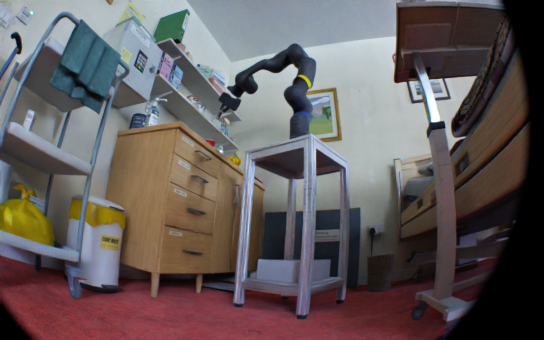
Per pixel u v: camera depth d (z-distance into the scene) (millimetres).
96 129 1384
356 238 1727
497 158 360
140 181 1290
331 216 1881
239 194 1802
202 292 1398
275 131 2596
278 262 1107
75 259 682
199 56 2547
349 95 2424
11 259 710
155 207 1187
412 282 1321
